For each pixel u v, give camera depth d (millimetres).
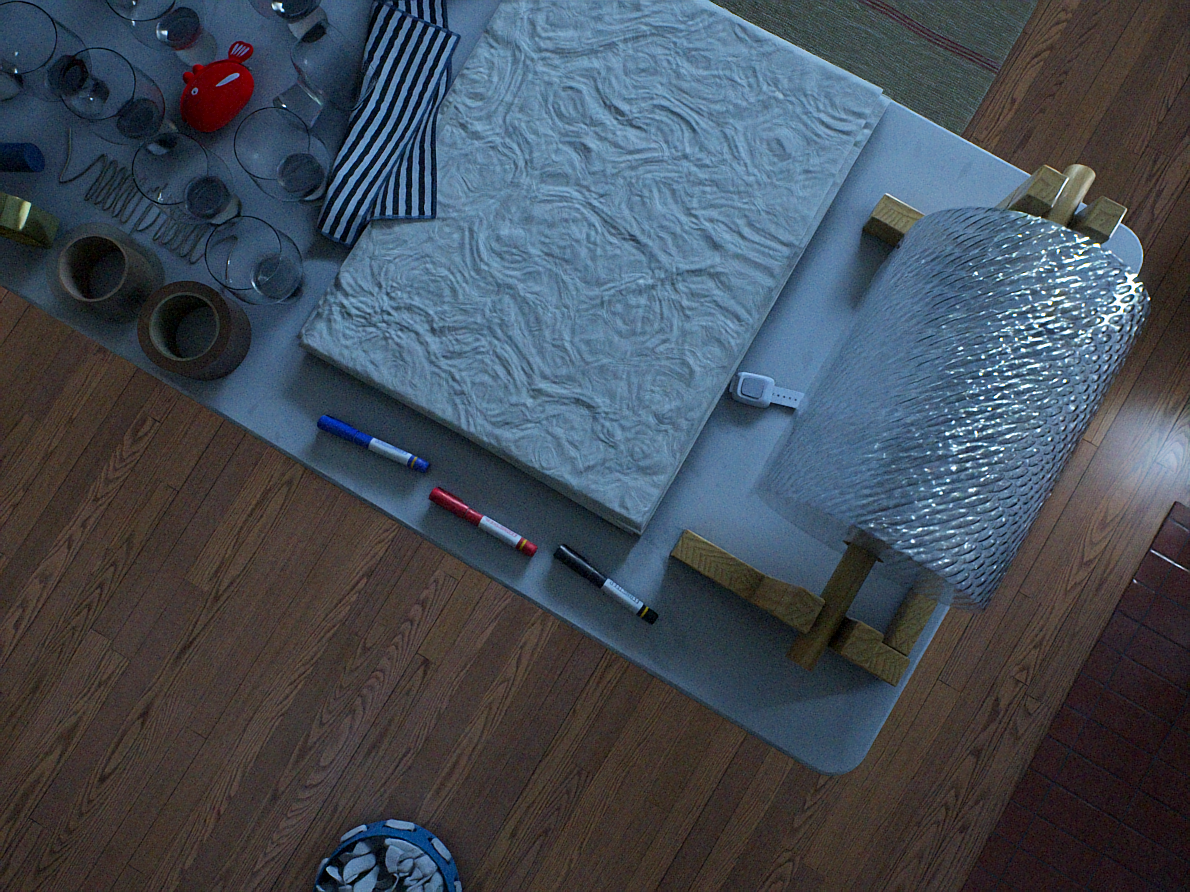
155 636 1645
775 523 904
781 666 891
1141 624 1603
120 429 1682
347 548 1652
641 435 892
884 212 892
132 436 1680
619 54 929
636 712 1613
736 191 913
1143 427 1640
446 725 1619
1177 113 1693
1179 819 1571
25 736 1634
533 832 1598
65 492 1673
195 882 1603
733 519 905
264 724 1626
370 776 1613
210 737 1626
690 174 916
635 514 885
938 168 934
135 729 1630
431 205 917
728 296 903
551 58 931
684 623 897
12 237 925
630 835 1594
